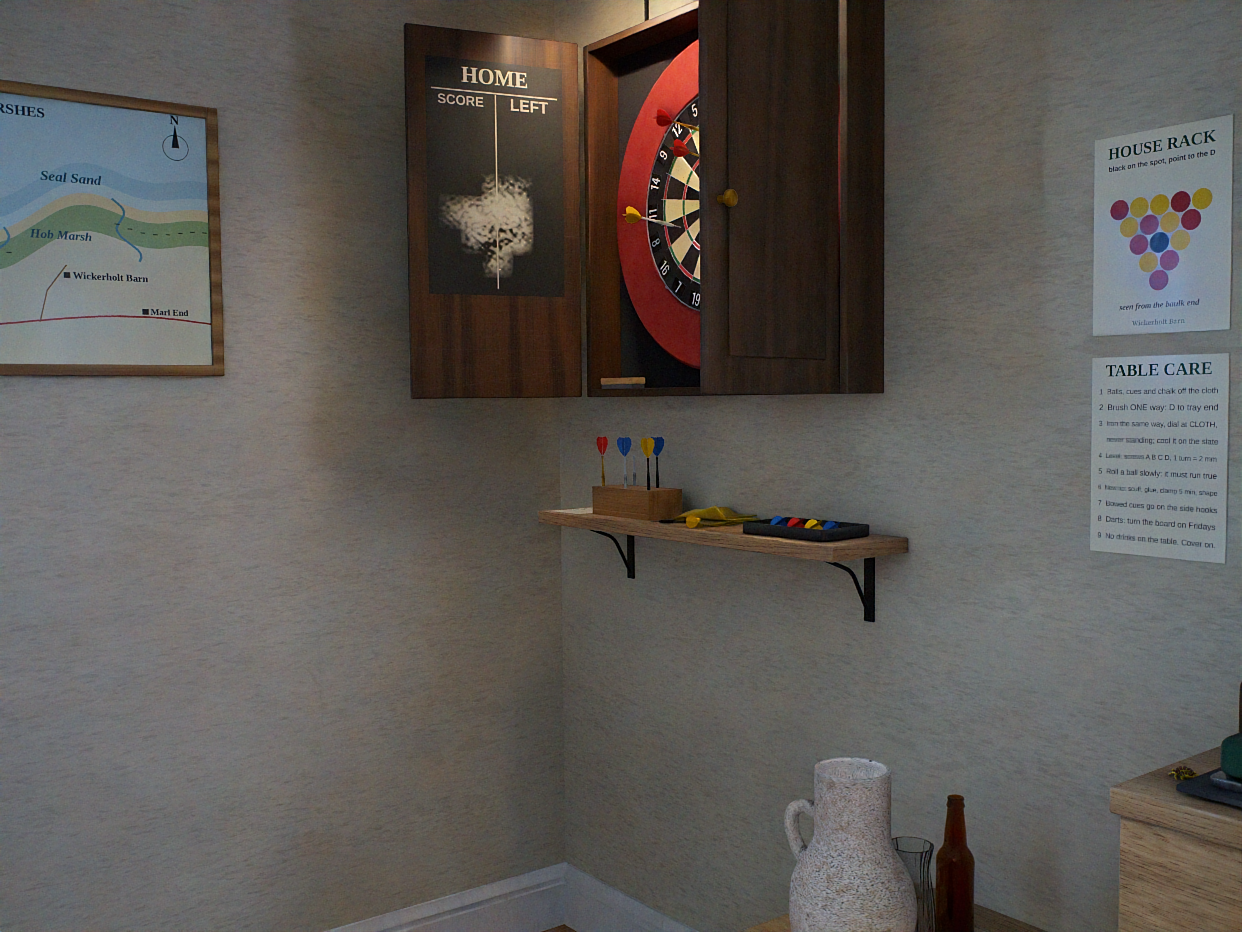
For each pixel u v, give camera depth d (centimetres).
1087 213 184.5
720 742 257.9
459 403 283.8
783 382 196.5
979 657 204.0
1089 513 186.5
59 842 233.9
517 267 263.7
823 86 202.7
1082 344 186.2
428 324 256.2
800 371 200.5
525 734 298.8
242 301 251.5
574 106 267.3
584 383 292.0
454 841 287.8
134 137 236.1
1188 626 174.6
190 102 243.3
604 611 289.5
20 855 229.7
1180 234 172.7
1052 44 187.9
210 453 248.8
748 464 247.2
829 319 207.3
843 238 210.9
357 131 265.5
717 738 258.7
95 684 236.8
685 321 253.2
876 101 213.4
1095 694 187.0
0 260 222.6
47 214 227.2
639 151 263.0
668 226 256.0
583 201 289.0
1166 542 176.4
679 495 253.9
